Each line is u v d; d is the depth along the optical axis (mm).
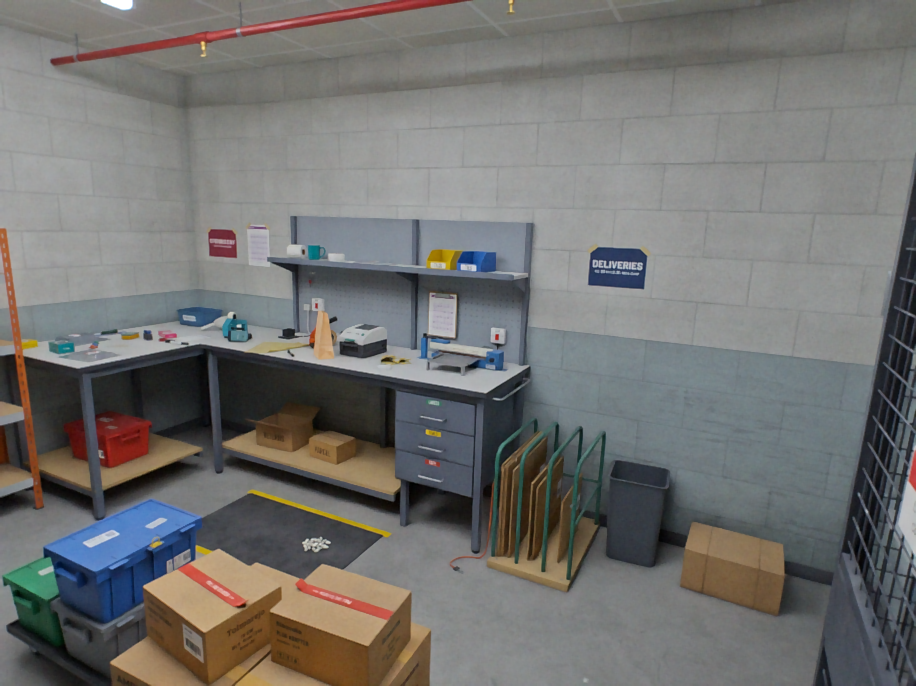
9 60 3156
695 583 2693
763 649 2339
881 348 989
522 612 2514
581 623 2457
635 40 2749
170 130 4074
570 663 2229
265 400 4328
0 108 3146
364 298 3726
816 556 2791
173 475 3726
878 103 2378
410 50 3286
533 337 3257
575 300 3108
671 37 2678
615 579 2774
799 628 2471
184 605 1667
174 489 3536
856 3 2353
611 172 2906
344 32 3046
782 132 2547
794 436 2741
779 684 2159
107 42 3366
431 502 3480
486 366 3156
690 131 2712
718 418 2883
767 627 2471
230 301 4310
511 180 3151
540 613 2512
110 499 3386
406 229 3492
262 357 3353
